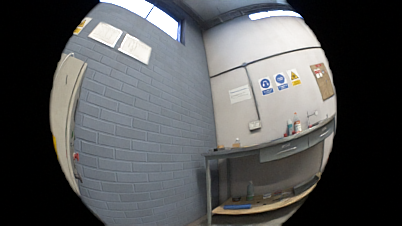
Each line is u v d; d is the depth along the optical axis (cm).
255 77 156.5
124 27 83.1
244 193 123.5
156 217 64.4
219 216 110.3
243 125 153.0
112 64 72.5
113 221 33.2
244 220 82.0
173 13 185.7
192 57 175.3
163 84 113.8
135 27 95.1
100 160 52.2
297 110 110.5
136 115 83.5
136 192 63.5
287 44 126.8
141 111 87.9
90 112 54.4
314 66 90.4
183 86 138.8
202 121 152.4
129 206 53.4
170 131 106.9
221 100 181.5
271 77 141.4
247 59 169.5
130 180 64.1
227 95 177.5
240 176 135.6
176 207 83.8
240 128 154.4
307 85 102.8
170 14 188.1
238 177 136.6
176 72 134.6
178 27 202.9
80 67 22.1
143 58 98.6
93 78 58.4
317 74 85.8
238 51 182.2
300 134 63.9
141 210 58.7
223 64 194.4
